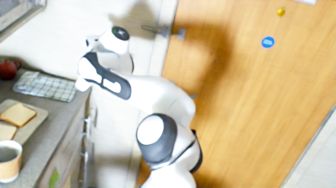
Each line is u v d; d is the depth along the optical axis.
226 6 1.293
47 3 1.370
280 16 1.277
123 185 2.019
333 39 1.323
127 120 1.702
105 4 1.343
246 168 1.812
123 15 1.363
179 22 1.354
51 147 1.214
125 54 1.014
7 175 1.031
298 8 1.266
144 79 0.858
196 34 1.376
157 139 0.674
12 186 1.049
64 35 1.450
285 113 1.563
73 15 1.388
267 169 1.797
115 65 0.988
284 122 1.595
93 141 1.822
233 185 1.906
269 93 1.507
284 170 1.787
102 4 1.345
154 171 0.705
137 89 0.848
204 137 1.712
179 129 0.719
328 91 1.467
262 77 1.462
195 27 1.359
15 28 1.147
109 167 1.935
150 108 0.822
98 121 1.729
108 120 1.717
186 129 0.769
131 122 1.707
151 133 0.682
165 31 1.350
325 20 1.282
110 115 1.695
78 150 1.654
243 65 1.437
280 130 1.627
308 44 1.347
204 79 1.503
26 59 1.548
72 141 1.476
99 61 0.947
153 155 0.680
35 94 1.426
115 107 1.660
